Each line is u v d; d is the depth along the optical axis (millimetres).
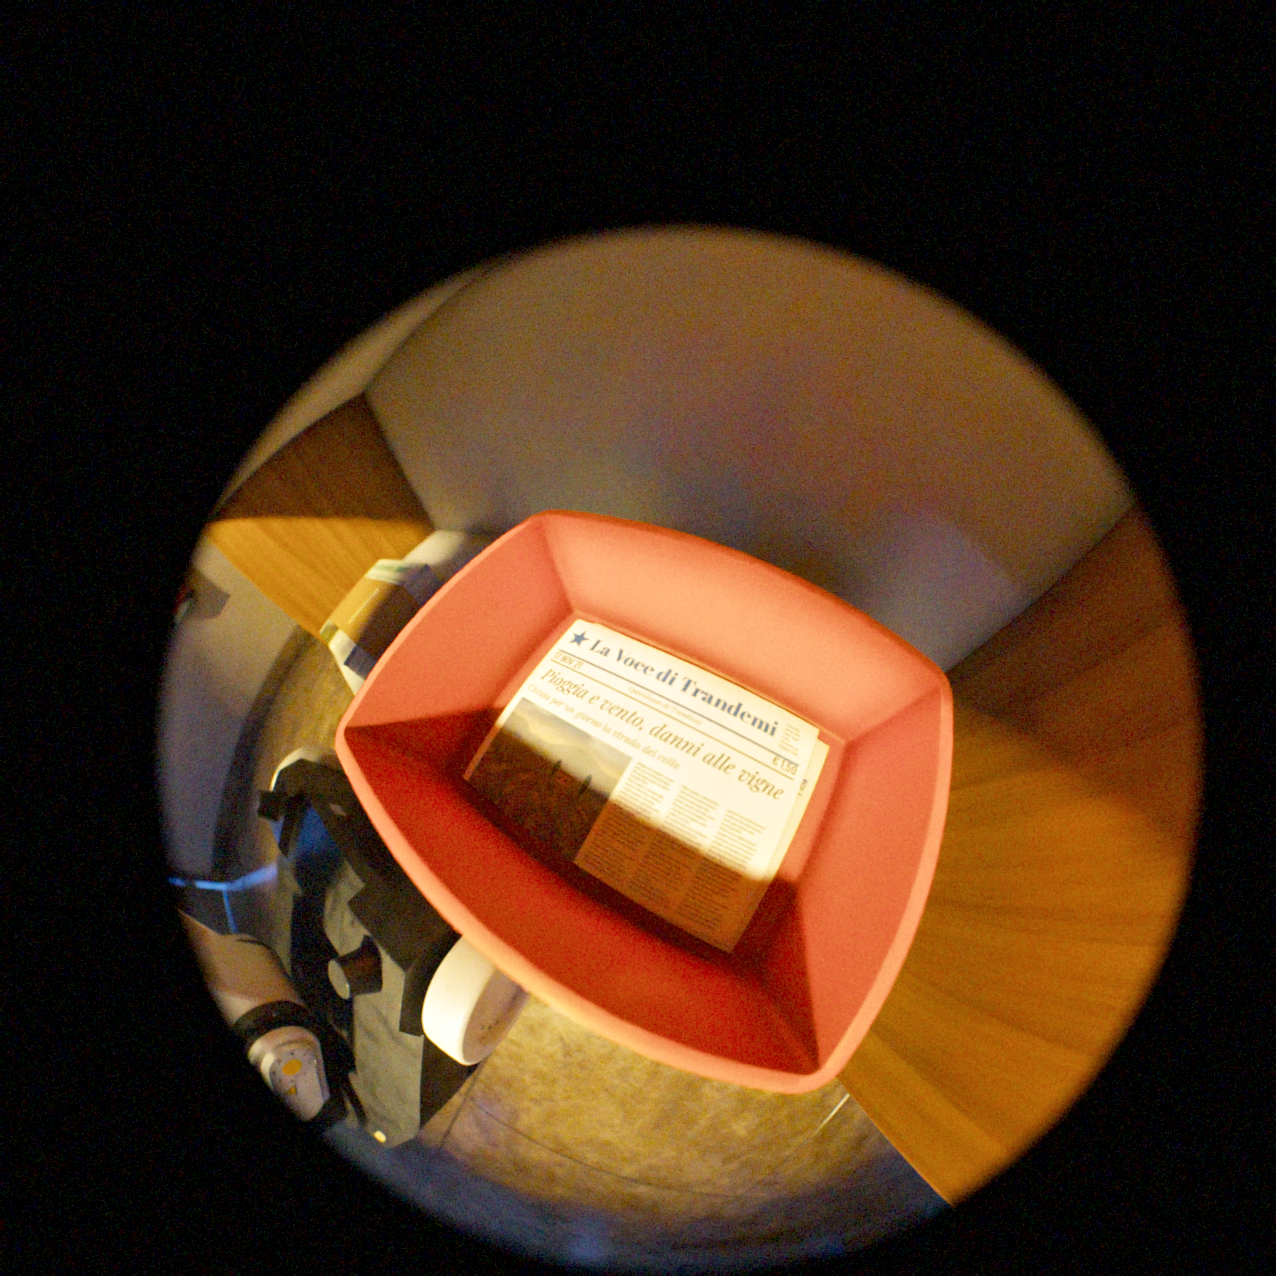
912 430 79
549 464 245
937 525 135
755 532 254
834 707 253
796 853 249
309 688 425
